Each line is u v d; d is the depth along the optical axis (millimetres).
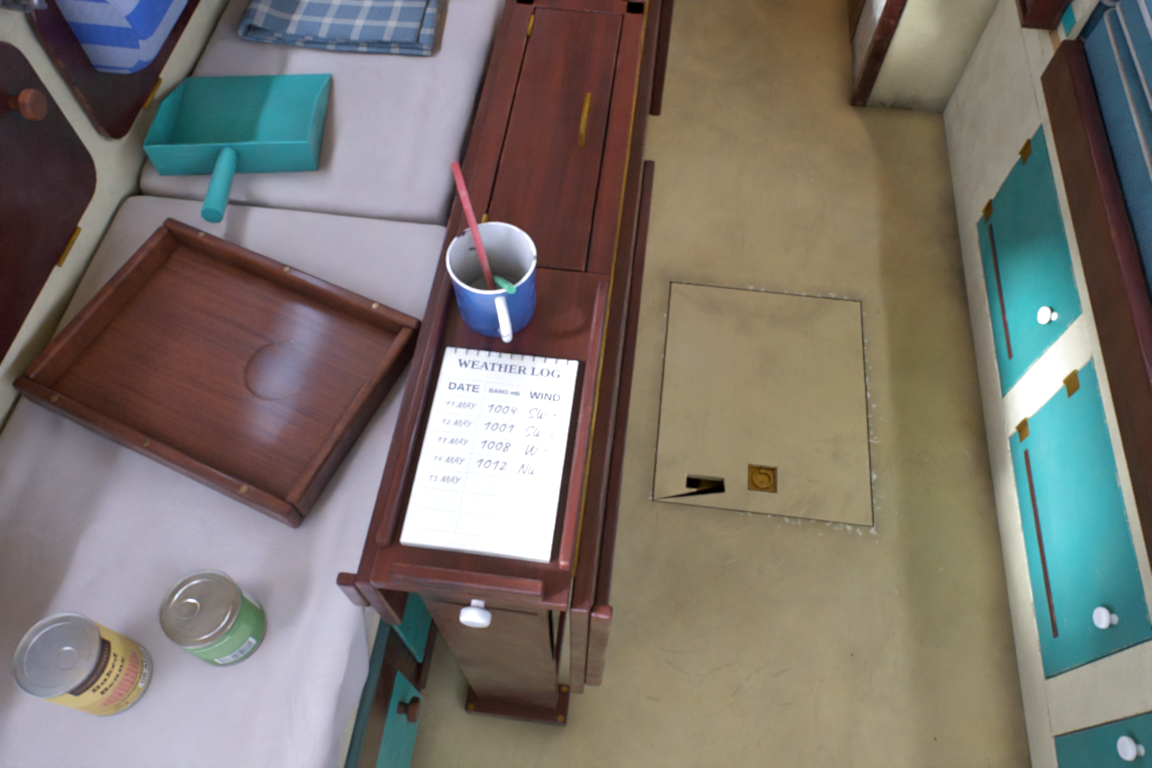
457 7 1359
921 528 1490
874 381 1641
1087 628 1188
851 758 1301
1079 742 1178
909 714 1334
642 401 1617
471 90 1267
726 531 1485
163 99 1187
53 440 963
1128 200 1245
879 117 2009
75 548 902
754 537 1480
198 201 1152
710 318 1714
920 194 1886
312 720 815
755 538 1479
